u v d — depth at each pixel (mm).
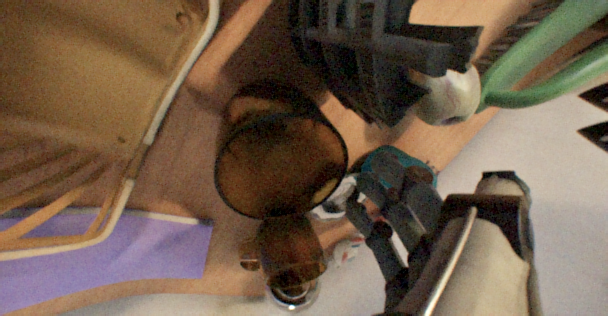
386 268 93
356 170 255
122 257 204
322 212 259
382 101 63
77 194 104
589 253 197
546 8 175
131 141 134
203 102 144
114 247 190
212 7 52
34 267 174
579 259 199
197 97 139
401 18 55
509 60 172
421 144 267
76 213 152
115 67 105
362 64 61
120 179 122
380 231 109
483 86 188
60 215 148
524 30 180
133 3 92
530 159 245
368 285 368
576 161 221
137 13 94
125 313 284
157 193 178
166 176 171
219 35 118
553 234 211
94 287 223
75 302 244
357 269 403
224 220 235
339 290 412
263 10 117
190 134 156
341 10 76
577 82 152
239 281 363
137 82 113
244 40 126
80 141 119
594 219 202
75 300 241
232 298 423
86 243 93
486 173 55
